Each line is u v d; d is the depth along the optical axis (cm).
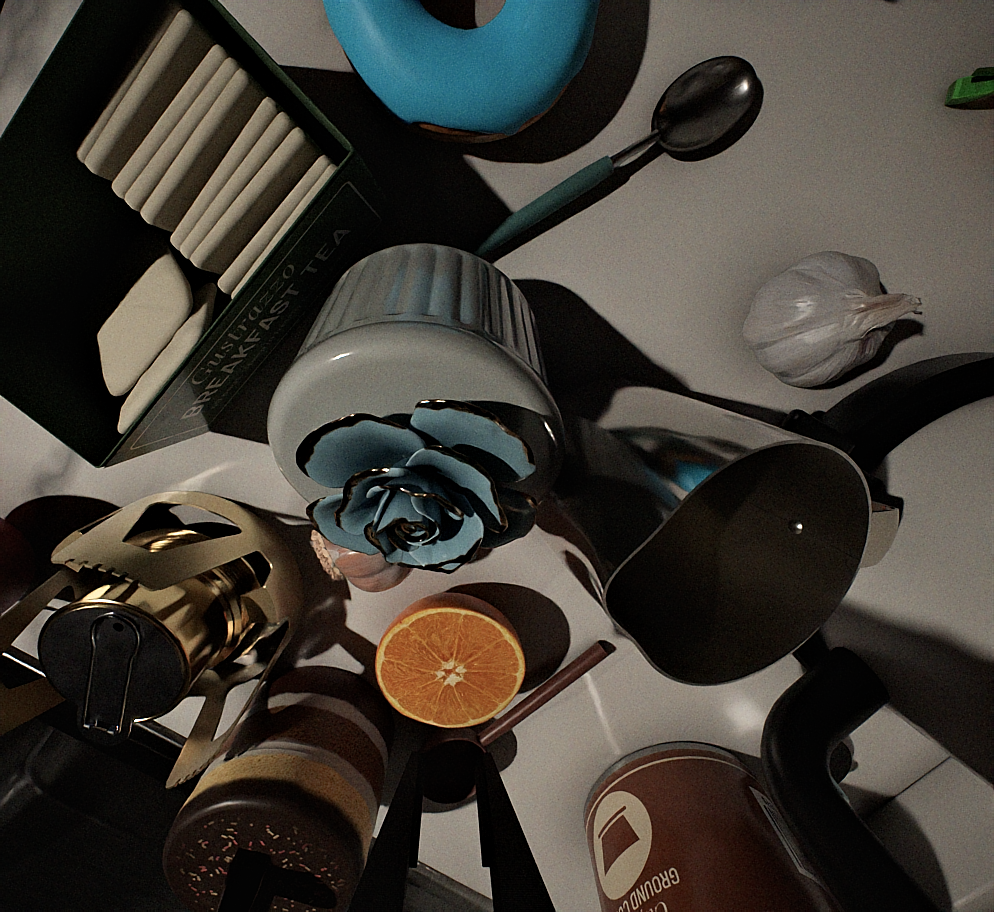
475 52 14.2
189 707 25.4
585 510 13.2
